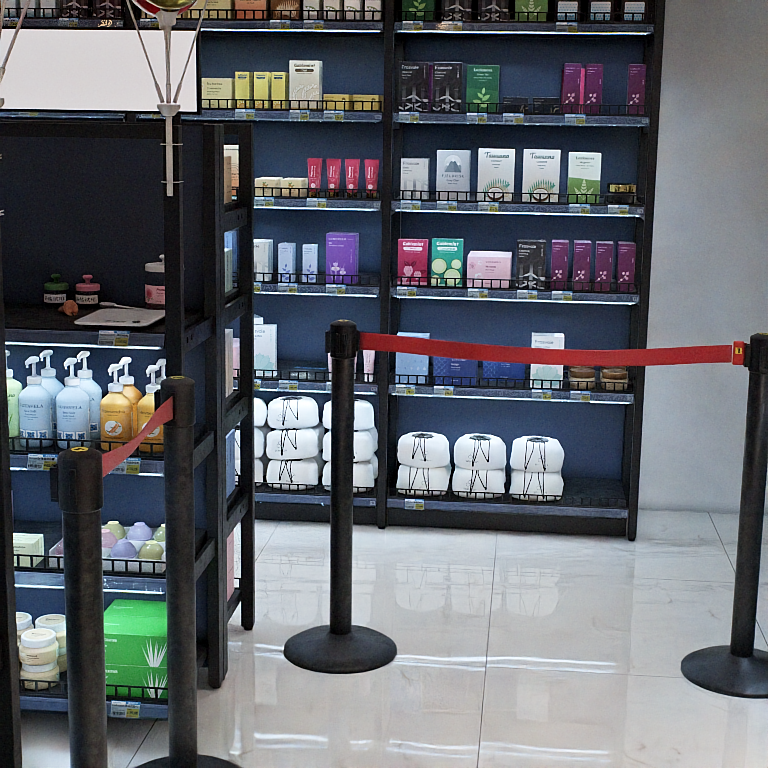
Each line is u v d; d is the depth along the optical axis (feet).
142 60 10.668
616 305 16.542
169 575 9.355
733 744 10.669
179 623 9.399
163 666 10.368
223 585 11.508
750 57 15.873
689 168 16.195
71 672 7.340
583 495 16.214
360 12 15.075
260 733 10.731
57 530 11.227
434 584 14.207
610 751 10.519
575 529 15.948
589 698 11.474
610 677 11.912
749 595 11.780
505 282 15.428
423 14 14.947
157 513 11.358
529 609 13.528
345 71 16.348
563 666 12.135
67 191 10.903
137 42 10.644
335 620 12.248
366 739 10.657
